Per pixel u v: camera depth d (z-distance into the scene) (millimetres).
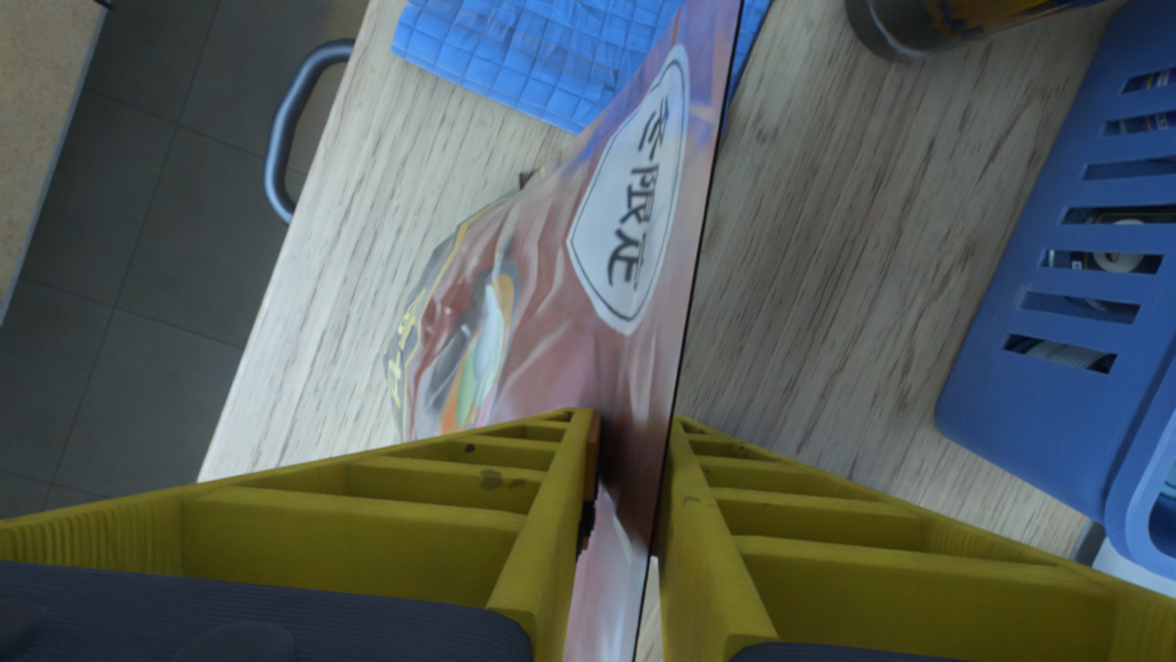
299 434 304
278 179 339
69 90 832
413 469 58
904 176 337
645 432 72
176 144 1070
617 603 75
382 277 300
